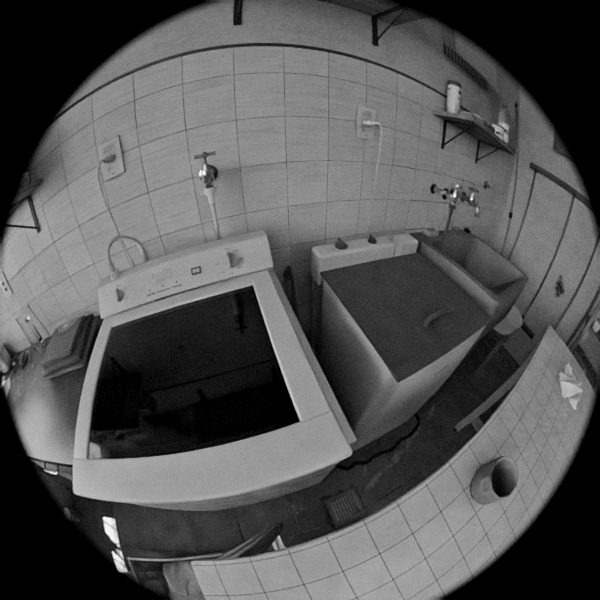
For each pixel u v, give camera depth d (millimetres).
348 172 684
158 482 211
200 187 550
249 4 173
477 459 245
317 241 831
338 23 276
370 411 599
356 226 848
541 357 368
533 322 1105
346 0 175
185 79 312
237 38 267
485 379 1261
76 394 367
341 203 759
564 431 183
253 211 667
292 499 857
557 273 795
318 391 342
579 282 582
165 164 458
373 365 522
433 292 648
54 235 360
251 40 285
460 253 1075
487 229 1239
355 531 203
